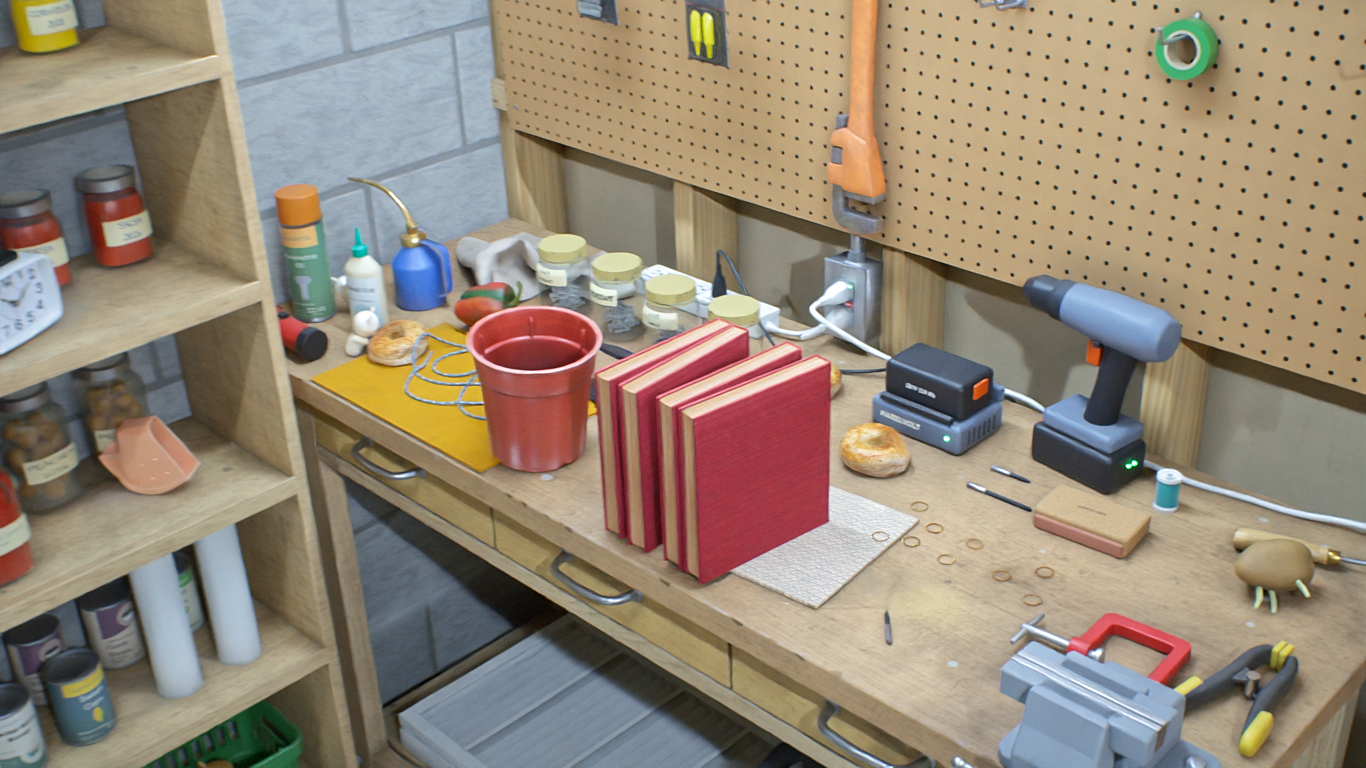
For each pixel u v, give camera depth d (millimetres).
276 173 2275
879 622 1564
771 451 1616
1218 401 1885
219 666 2225
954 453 1853
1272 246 1606
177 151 1993
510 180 2600
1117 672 1287
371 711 2540
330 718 2335
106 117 2055
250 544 2309
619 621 1853
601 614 1879
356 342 2140
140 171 2100
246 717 2470
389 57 2358
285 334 2147
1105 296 1702
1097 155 1717
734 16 2039
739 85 2079
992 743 1396
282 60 2222
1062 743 1254
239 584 2175
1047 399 2076
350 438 2192
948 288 2130
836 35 1925
